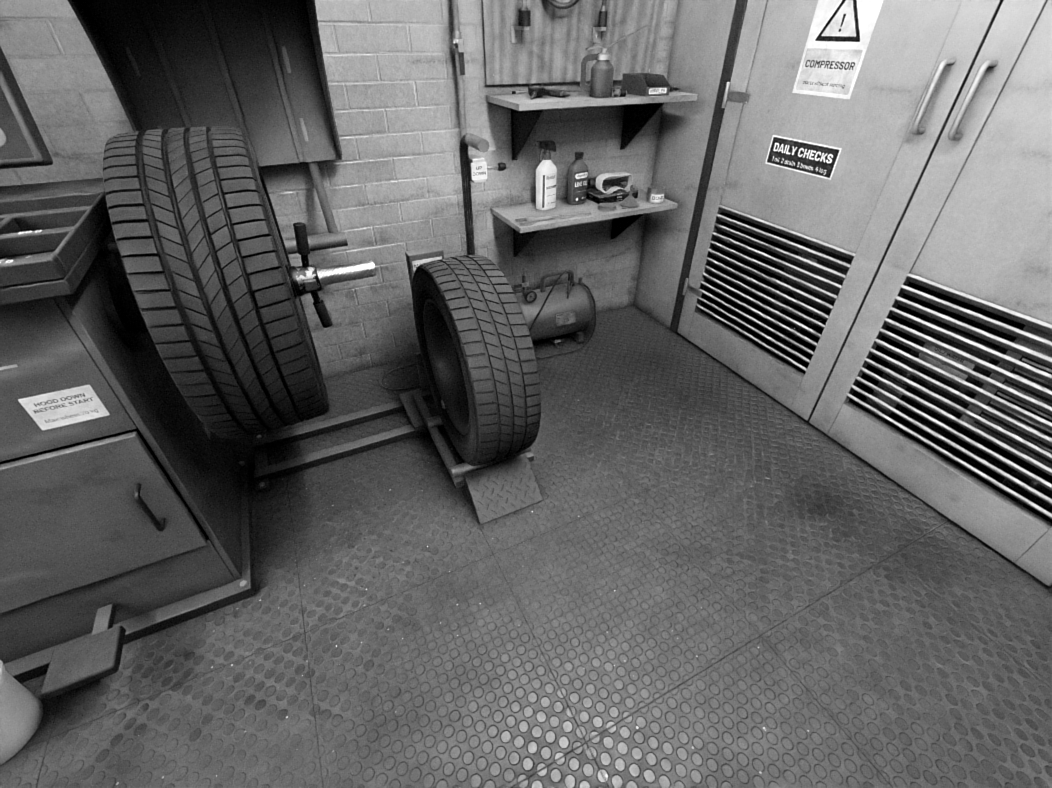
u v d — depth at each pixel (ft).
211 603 3.951
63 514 3.096
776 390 6.241
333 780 3.109
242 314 2.653
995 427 4.221
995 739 3.311
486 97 5.617
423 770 3.154
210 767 3.160
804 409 5.936
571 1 5.266
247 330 2.692
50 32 3.926
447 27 5.106
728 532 4.668
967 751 3.255
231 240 2.586
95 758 3.196
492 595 4.133
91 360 2.753
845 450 5.594
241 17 4.183
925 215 4.278
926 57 3.997
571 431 5.831
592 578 4.267
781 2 4.925
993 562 4.420
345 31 4.751
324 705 3.454
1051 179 3.536
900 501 4.989
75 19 3.947
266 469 5.165
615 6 5.685
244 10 4.152
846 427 5.496
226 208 2.621
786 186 5.401
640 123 6.311
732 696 3.516
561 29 5.560
